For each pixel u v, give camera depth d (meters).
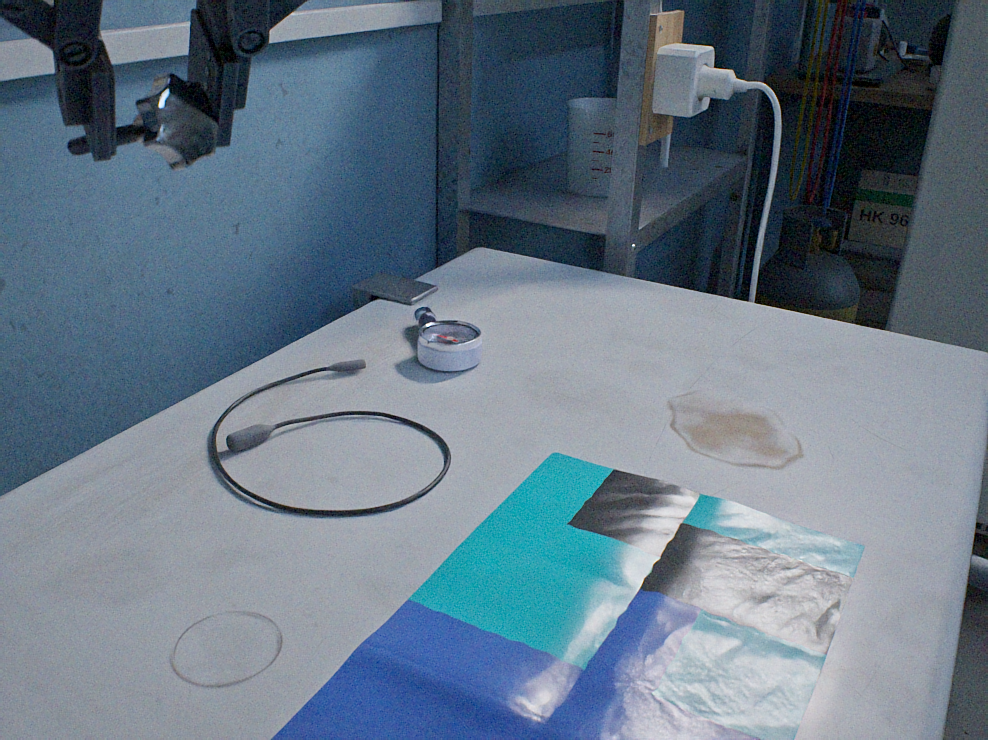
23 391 0.730
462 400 0.757
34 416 0.744
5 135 0.664
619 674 0.479
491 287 0.994
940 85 1.486
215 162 0.854
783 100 2.587
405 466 0.663
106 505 0.607
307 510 0.604
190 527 0.588
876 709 0.464
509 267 1.054
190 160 0.302
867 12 2.560
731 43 2.221
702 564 0.565
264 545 0.574
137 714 0.447
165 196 0.812
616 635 0.508
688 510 0.621
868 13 2.560
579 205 1.216
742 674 0.483
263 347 0.977
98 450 0.669
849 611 0.533
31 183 0.693
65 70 0.279
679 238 2.213
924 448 0.707
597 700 0.463
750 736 0.446
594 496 0.633
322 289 1.043
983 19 1.420
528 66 1.345
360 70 1.009
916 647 0.506
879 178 3.409
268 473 0.649
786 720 0.456
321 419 0.722
